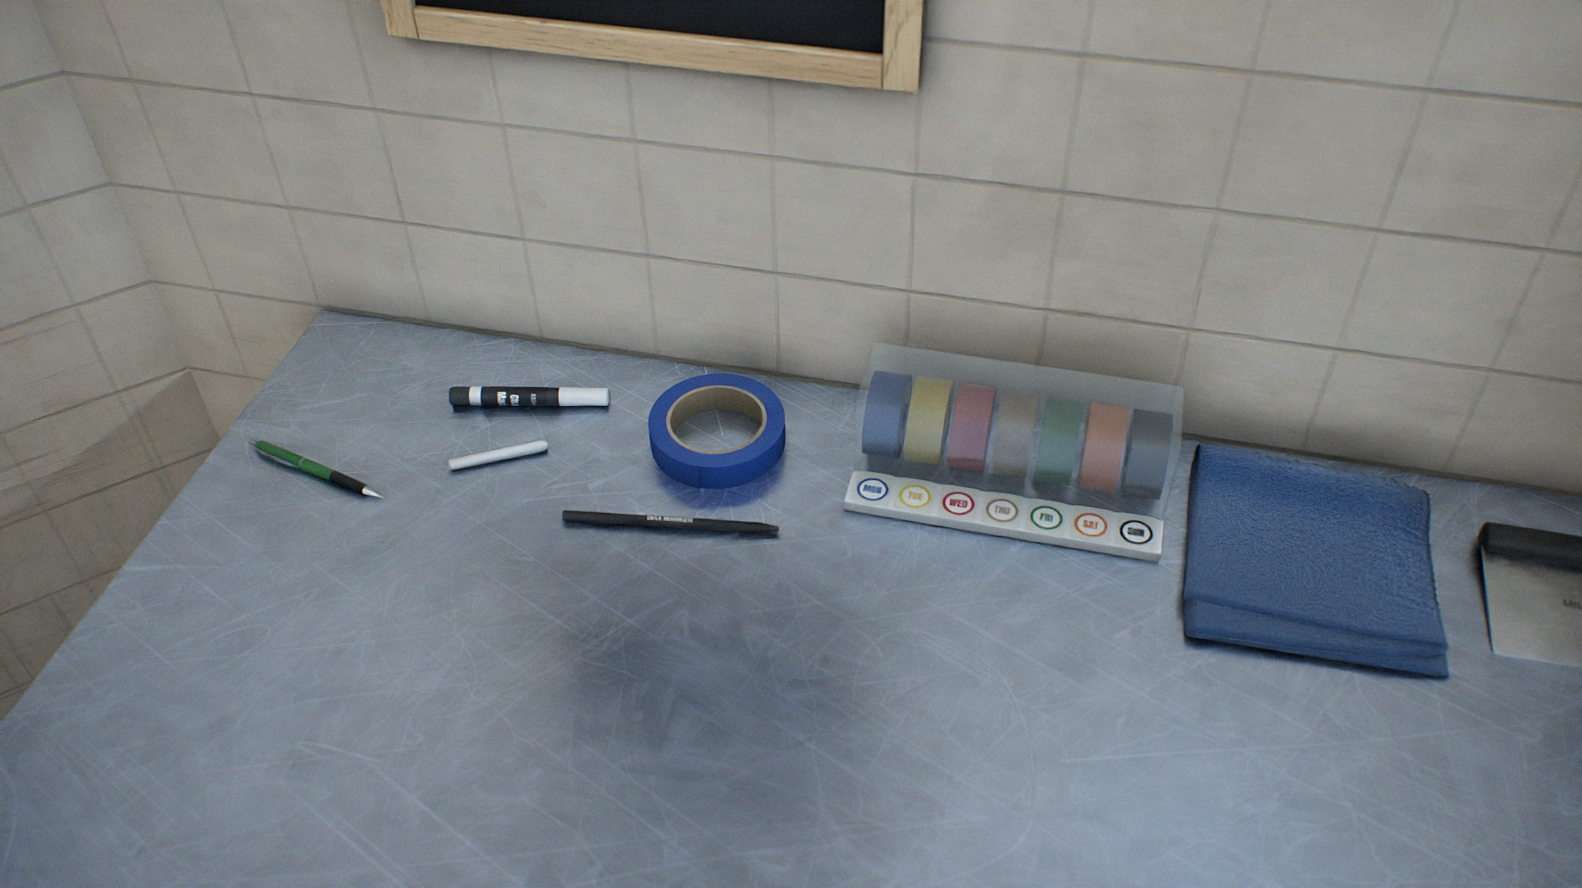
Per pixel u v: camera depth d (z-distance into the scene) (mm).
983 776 893
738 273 1116
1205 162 948
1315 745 906
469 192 1125
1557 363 992
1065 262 1033
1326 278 989
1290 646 955
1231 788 884
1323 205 949
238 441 1132
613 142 1055
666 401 1124
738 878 843
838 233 1064
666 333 1181
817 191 1042
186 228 1233
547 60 1018
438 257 1183
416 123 1088
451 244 1169
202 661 969
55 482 1366
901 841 860
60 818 880
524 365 1197
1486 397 1026
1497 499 1065
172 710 939
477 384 1180
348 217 1176
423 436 1134
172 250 1257
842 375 1166
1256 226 973
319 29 1048
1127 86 923
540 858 855
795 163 1029
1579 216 910
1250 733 914
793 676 953
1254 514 1039
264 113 1118
